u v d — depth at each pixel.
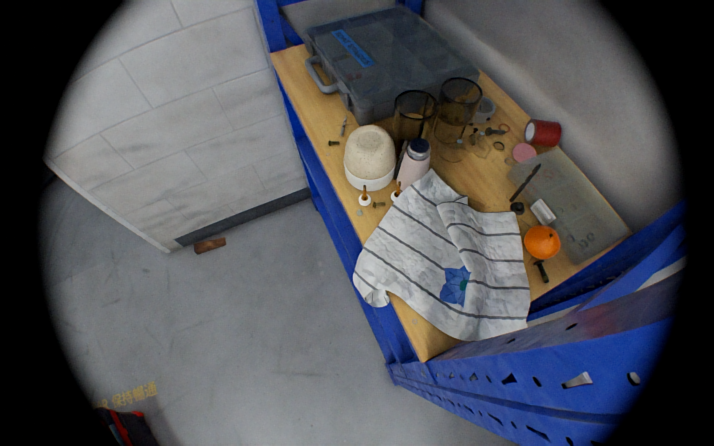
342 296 1.358
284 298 1.357
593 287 0.685
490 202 0.542
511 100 0.678
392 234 0.511
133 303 1.342
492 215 0.524
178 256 1.461
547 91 0.609
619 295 0.322
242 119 1.024
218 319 1.311
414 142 0.470
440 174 0.574
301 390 1.173
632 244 0.473
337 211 0.952
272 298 1.357
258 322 1.306
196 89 0.853
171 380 1.181
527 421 0.179
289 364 1.222
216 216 1.405
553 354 0.130
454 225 0.467
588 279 0.655
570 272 0.475
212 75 0.840
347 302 1.345
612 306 0.129
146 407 1.120
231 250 1.474
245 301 1.351
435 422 1.108
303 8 0.792
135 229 1.216
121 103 0.767
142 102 0.800
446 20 0.811
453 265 0.483
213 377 1.193
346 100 0.619
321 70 0.736
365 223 0.525
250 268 1.428
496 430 0.243
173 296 1.361
